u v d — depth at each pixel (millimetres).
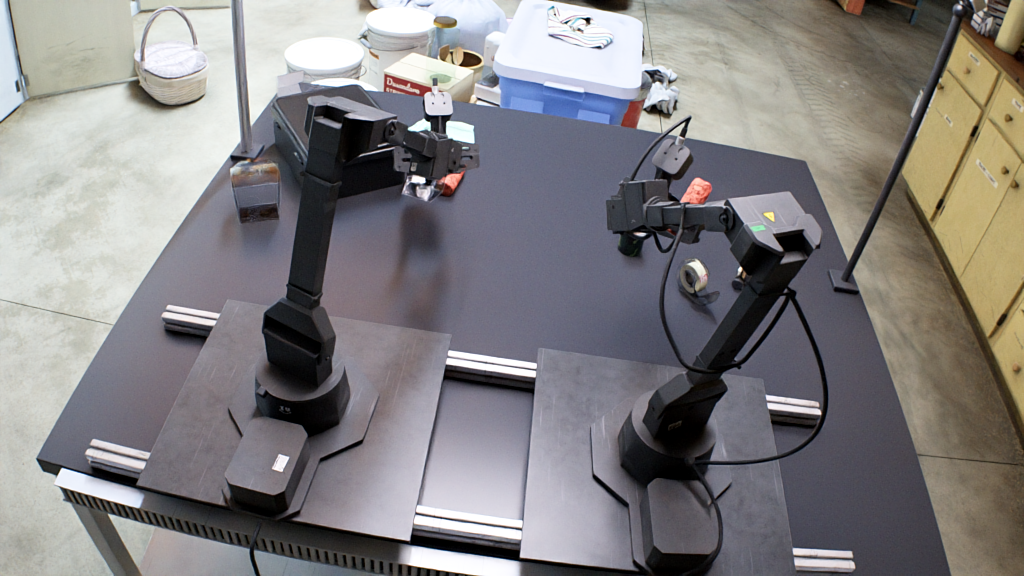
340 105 857
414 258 1388
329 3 4170
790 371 1280
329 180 862
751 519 993
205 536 952
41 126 2880
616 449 1052
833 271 1507
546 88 2065
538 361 1178
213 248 1341
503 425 1119
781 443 1151
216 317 1169
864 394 1256
